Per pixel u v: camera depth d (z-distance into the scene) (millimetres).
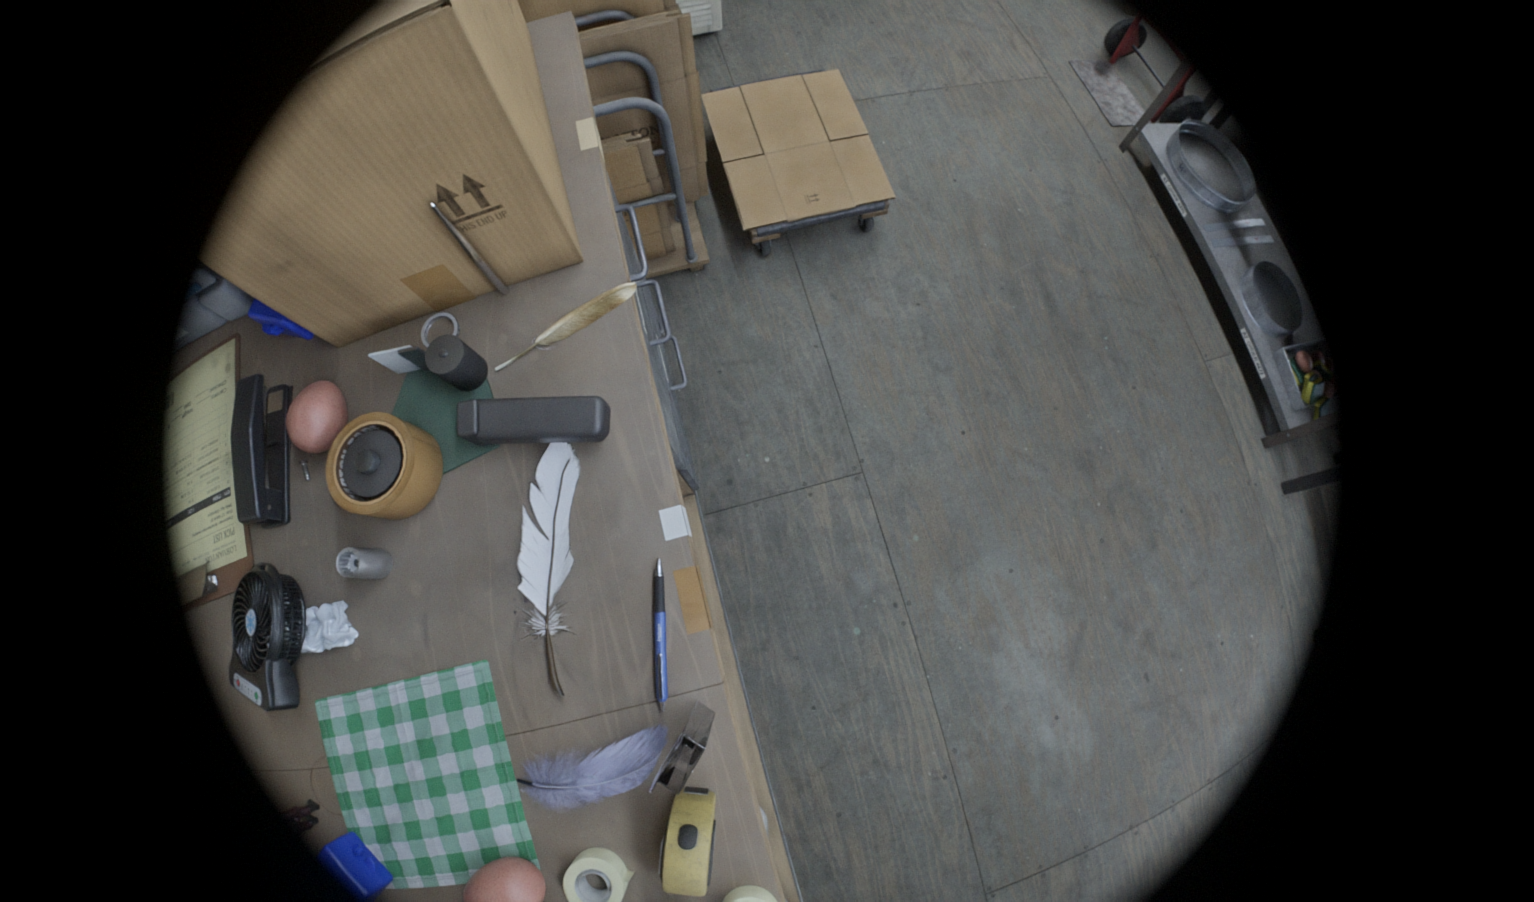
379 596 480
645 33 956
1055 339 1508
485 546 492
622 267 556
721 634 1152
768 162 1468
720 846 434
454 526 496
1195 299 1545
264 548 490
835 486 1414
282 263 396
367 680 463
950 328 1515
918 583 1357
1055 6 1856
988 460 1428
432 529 495
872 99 1707
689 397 1470
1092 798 1229
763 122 1502
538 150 459
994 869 1196
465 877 422
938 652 1319
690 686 464
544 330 540
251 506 453
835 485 1414
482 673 465
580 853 429
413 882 419
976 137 1673
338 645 458
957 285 1546
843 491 1411
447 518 497
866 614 1341
